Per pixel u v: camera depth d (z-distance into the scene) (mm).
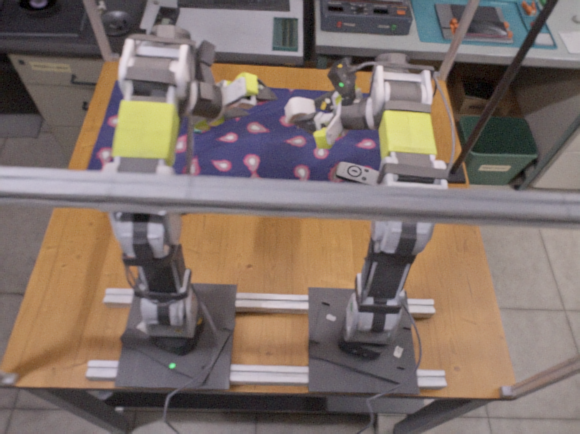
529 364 1700
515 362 1701
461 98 2094
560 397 1644
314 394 877
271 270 998
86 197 320
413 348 889
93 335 901
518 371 1684
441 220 340
